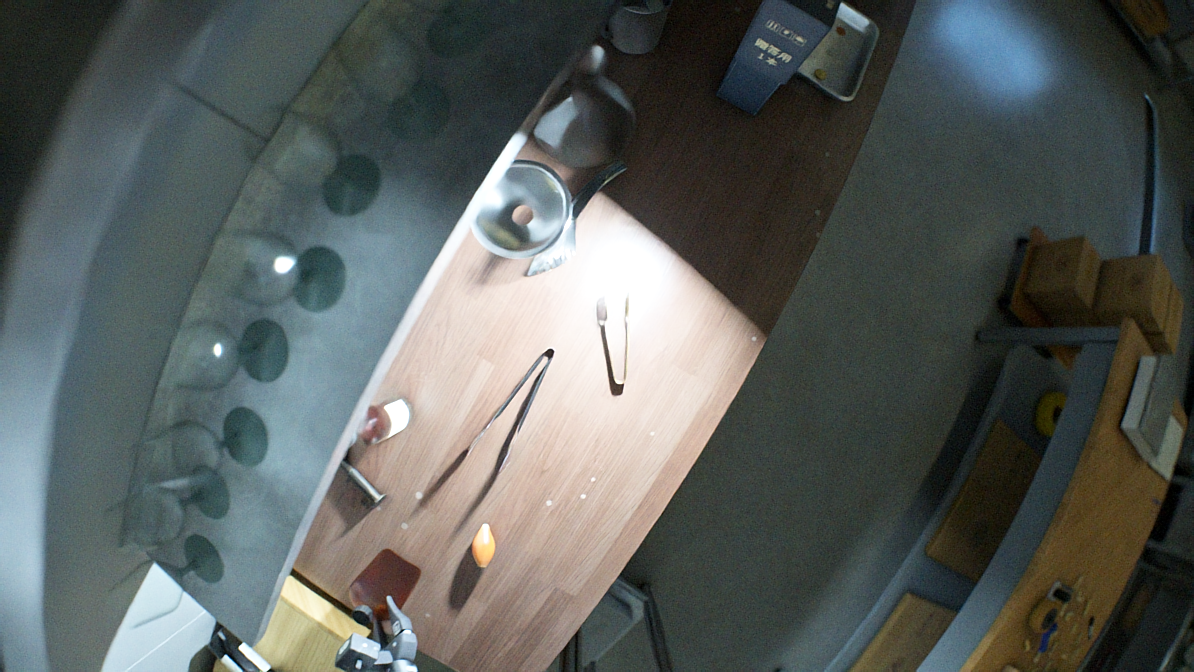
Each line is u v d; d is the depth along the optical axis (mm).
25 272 85
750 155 896
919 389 1823
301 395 468
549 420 888
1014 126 1842
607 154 896
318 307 470
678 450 888
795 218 894
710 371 890
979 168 1838
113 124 97
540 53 473
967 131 1841
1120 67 1855
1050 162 1840
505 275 892
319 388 468
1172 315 1050
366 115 472
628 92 897
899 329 1827
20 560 98
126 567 459
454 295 892
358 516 885
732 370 890
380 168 472
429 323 891
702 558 1813
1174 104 1855
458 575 884
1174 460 940
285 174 472
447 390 889
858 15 864
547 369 868
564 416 889
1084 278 1379
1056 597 917
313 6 380
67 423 308
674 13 900
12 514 94
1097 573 940
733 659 1805
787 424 1821
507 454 888
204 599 464
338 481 886
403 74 473
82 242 105
